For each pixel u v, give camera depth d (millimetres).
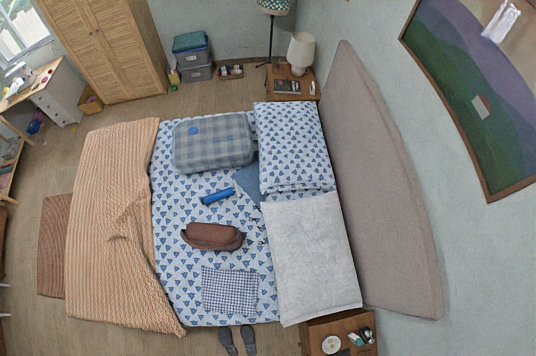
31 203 1739
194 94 2303
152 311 978
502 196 334
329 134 1364
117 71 1796
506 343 229
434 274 539
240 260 1121
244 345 1337
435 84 527
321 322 1040
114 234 1087
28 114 2048
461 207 498
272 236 1077
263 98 2284
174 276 1073
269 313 1014
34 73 1505
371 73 912
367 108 871
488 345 289
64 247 1586
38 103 1610
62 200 1773
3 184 1583
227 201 1247
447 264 546
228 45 2250
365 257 999
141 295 1009
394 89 770
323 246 1035
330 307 947
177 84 2375
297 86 1562
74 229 1129
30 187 1817
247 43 2255
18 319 1176
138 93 2156
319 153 1248
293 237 1055
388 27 689
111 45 1505
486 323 327
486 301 352
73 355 1172
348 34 1028
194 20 1867
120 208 1199
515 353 183
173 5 1648
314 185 1228
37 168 1921
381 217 842
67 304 925
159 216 1201
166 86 2274
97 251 1089
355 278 993
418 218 626
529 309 197
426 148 645
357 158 1028
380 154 827
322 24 1333
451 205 542
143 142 1361
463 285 458
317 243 1042
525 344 165
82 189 1245
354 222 1110
